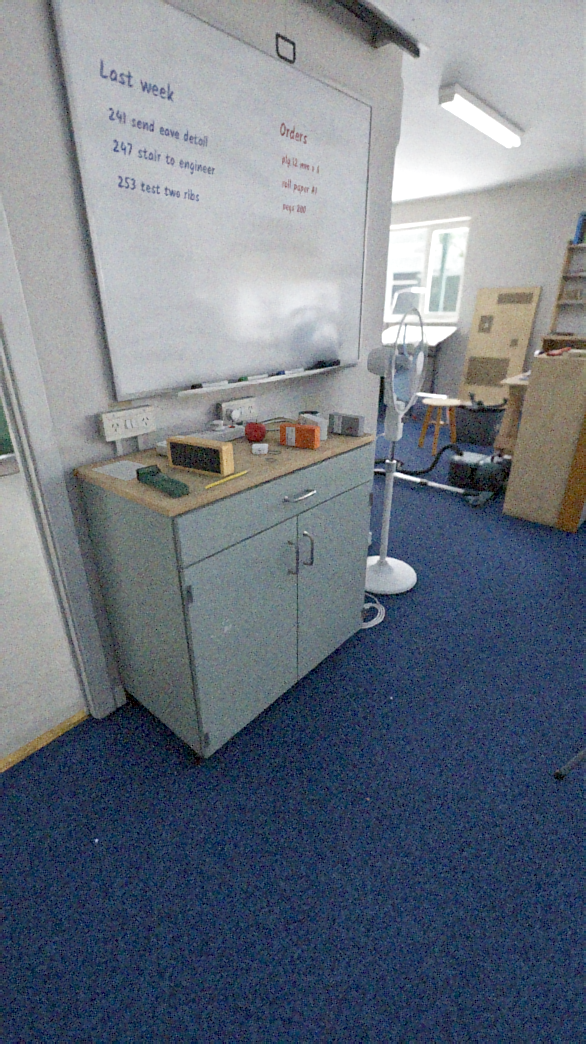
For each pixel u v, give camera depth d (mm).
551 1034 883
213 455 1163
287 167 1515
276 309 1647
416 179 4918
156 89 1154
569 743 1460
